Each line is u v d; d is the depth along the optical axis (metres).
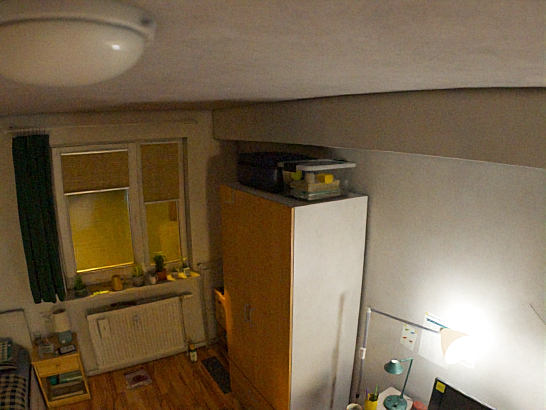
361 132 1.735
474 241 1.527
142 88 1.364
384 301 2.056
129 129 2.877
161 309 3.152
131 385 2.869
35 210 2.324
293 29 0.572
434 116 1.367
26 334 2.537
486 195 1.457
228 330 2.702
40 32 0.353
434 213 1.713
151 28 0.483
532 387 1.262
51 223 2.532
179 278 3.262
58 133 2.547
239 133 2.857
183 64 0.884
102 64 0.445
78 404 2.535
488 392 1.459
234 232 2.386
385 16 0.476
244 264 2.308
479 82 1.032
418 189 1.786
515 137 1.085
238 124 2.858
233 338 2.635
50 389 2.565
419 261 1.817
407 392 1.922
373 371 2.170
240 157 2.424
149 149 3.117
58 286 2.499
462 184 1.560
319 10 0.467
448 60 0.749
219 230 3.526
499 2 0.361
